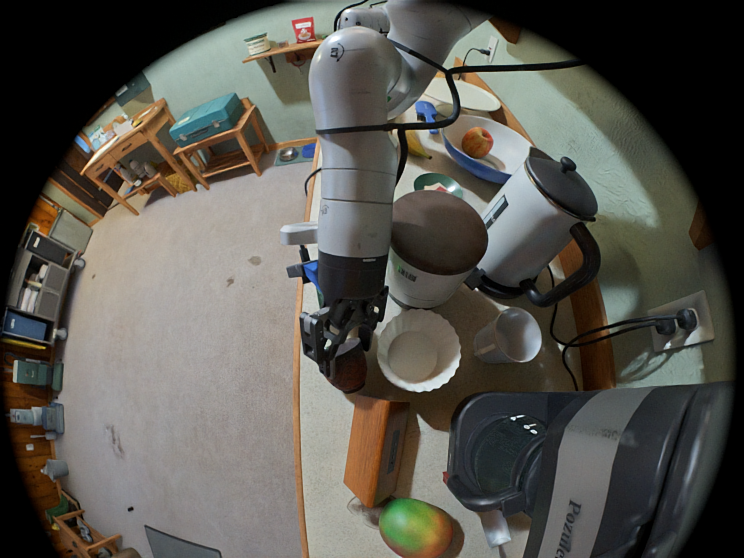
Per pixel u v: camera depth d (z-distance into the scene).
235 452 1.219
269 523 1.154
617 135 0.155
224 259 1.403
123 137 0.683
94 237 1.566
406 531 0.266
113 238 1.525
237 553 1.115
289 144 1.543
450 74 0.103
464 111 0.463
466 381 0.371
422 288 0.281
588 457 0.095
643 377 0.233
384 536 0.279
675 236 0.135
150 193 1.590
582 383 0.364
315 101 0.113
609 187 0.231
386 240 0.200
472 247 0.233
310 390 0.373
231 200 1.490
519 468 0.198
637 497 0.056
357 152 0.137
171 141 1.147
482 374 0.372
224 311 1.345
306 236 0.216
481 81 0.442
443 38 0.068
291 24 0.473
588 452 0.097
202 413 1.254
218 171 1.394
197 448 1.222
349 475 0.327
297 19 0.421
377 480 0.276
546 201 0.194
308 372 0.377
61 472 1.044
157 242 1.465
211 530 1.138
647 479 0.054
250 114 1.072
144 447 1.219
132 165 1.095
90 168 0.722
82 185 1.065
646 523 0.052
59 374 1.259
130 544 1.080
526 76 0.271
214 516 1.155
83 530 0.910
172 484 1.183
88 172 0.741
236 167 1.404
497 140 0.405
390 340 0.337
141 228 1.509
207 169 1.407
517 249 0.277
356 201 0.166
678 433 0.050
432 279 0.253
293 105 1.168
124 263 1.455
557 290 0.263
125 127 0.642
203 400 1.266
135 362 1.311
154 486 1.177
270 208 1.458
